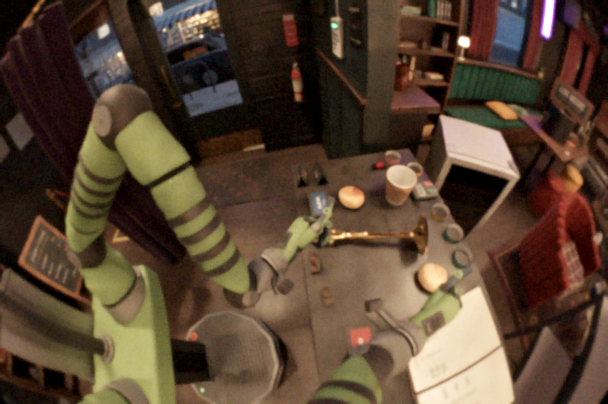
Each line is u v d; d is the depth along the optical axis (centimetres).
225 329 103.6
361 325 47.2
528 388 24.7
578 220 67.0
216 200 208.5
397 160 82.8
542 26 106.4
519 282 105.3
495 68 163.5
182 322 128.3
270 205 196.3
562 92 138.4
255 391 78.5
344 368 20.2
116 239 187.6
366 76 72.5
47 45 33.5
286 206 193.3
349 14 68.2
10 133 66.0
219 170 240.0
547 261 69.6
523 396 23.5
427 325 26.1
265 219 186.4
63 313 26.7
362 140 94.2
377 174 81.5
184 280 152.6
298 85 182.4
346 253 61.8
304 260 62.0
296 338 118.6
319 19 122.0
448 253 55.6
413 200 70.9
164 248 150.3
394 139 110.4
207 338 99.6
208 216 29.9
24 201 90.5
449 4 115.4
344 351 43.2
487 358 30.3
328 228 47.1
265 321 128.1
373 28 57.6
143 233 129.0
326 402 14.0
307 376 100.6
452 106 216.7
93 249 33.7
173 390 31.4
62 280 108.2
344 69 98.4
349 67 89.7
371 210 70.8
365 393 15.2
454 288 30.2
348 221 69.2
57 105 51.1
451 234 59.5
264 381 82.5
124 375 27.6
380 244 62.0
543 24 103.1
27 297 16.2
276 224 181.5
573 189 109.3
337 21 79.0
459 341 36.8
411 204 70.0
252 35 153.2
